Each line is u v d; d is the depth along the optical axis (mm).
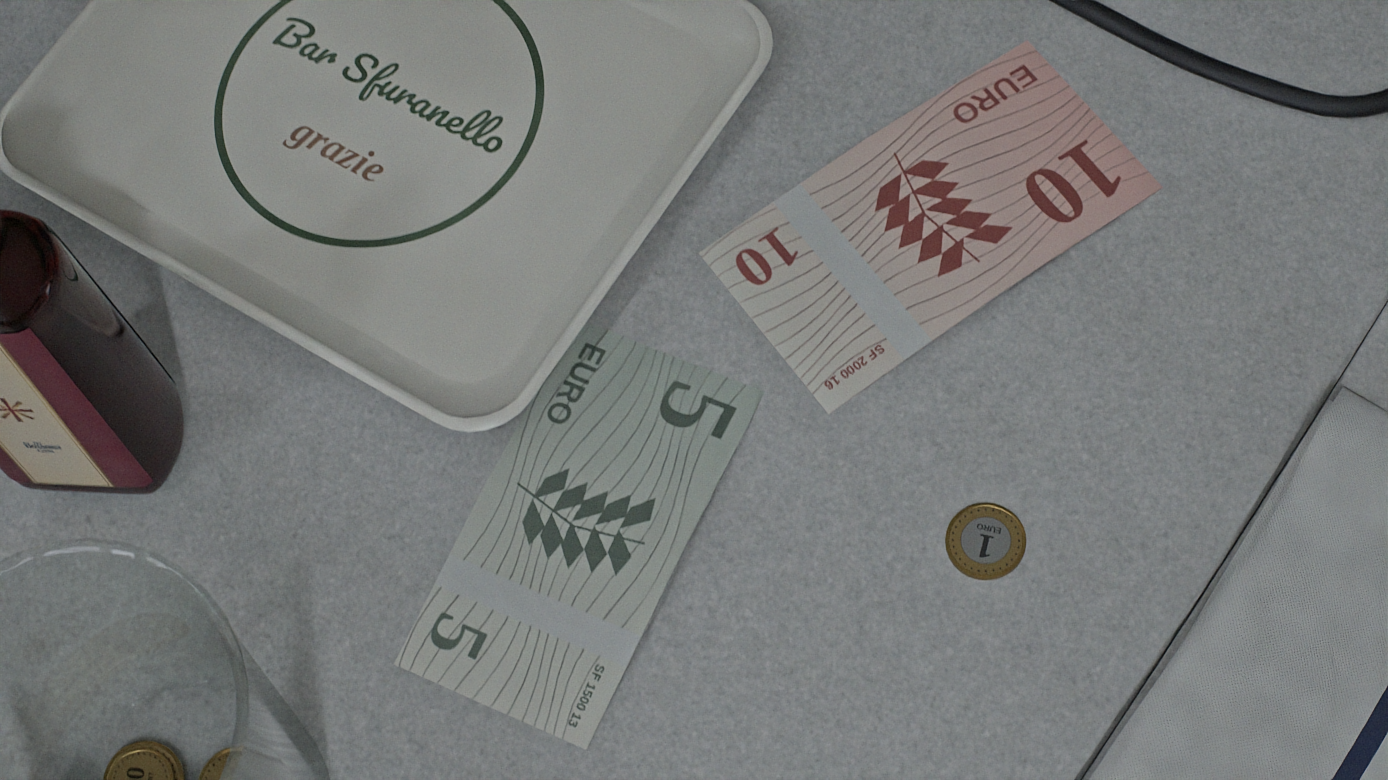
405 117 742
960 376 695
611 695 663
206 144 744
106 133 749
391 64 750
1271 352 690
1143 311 699
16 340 595
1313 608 643
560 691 664
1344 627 643
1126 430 684
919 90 736
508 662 669
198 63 757
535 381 690
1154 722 633
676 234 722
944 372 696
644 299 714
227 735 667
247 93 750
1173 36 737
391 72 749
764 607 671
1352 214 707
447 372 704
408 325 712
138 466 675
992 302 704
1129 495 676
